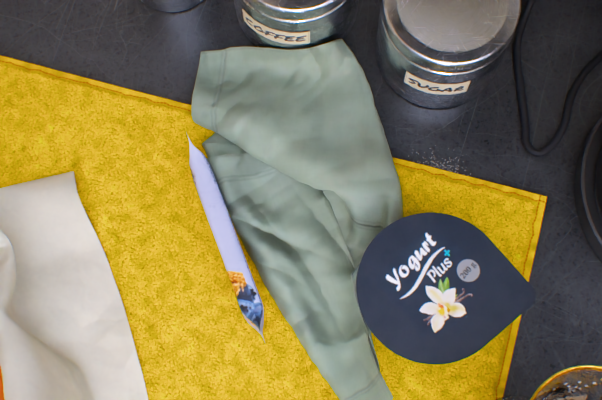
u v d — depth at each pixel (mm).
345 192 751
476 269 712
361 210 754
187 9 831
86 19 832
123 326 758
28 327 750
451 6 734
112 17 832
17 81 815
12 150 800
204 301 769
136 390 751
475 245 717
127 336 756
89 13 833
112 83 818
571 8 831
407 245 717
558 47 823
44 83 814
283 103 797
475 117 809
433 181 791
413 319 704
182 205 788
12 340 688
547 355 762
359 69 807
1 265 726
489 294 708
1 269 723
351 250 776
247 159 788
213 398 751
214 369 756
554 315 769
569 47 823
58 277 767
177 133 802
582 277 776
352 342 749
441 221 721
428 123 808
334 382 740
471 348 699
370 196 755
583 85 815
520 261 776
